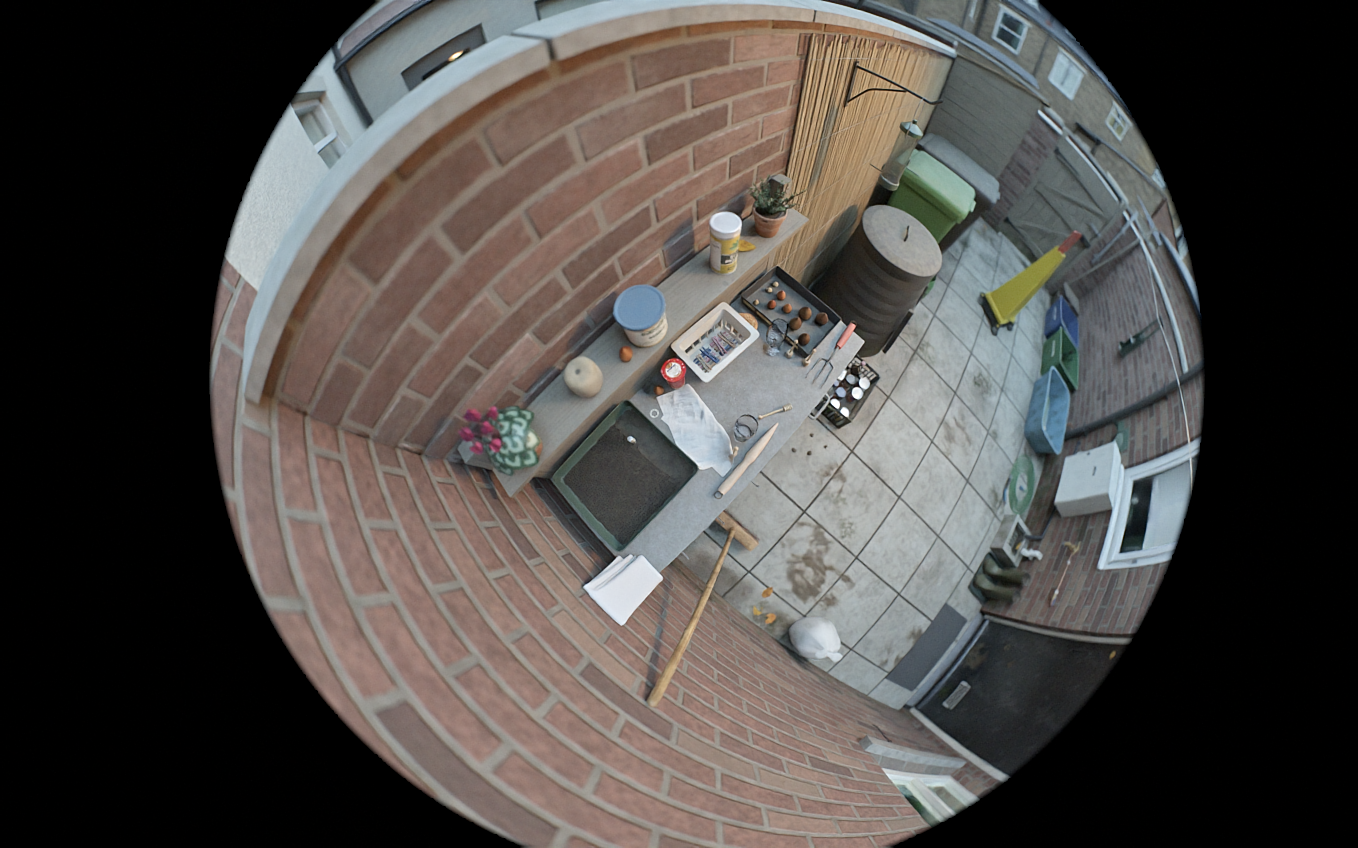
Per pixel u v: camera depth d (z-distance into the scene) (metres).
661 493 0.875
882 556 1.547
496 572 0.421
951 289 2.199
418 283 0.292
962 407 1.847
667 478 0.890
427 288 0.309
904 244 1.290
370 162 0.123
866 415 1.851
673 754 0.261
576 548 0.790
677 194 0.592
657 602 0.885
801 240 1.333
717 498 0.893
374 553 0.197
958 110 1.246
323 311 0.166
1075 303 1.805
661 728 0.322
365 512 0.225
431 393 0.415
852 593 1.481
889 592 1.460
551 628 0.411
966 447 1.747
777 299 1.125
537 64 0.192
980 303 2.130
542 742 0.159
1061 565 0.825
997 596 1.170
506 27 1.146
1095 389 1.245
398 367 0.328
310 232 0.096
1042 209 1.766
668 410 0.993
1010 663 0.683
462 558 0.369
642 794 0.139
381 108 0.836
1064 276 1.942
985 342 2.026
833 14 0.331
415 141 0.155
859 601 1.458
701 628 0.926
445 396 0.450
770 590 1.517
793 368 1.039
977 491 1.632
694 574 1.547
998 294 1.913
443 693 0.125
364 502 0.234
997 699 0.515
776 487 1.724
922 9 2.403
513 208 0.349
